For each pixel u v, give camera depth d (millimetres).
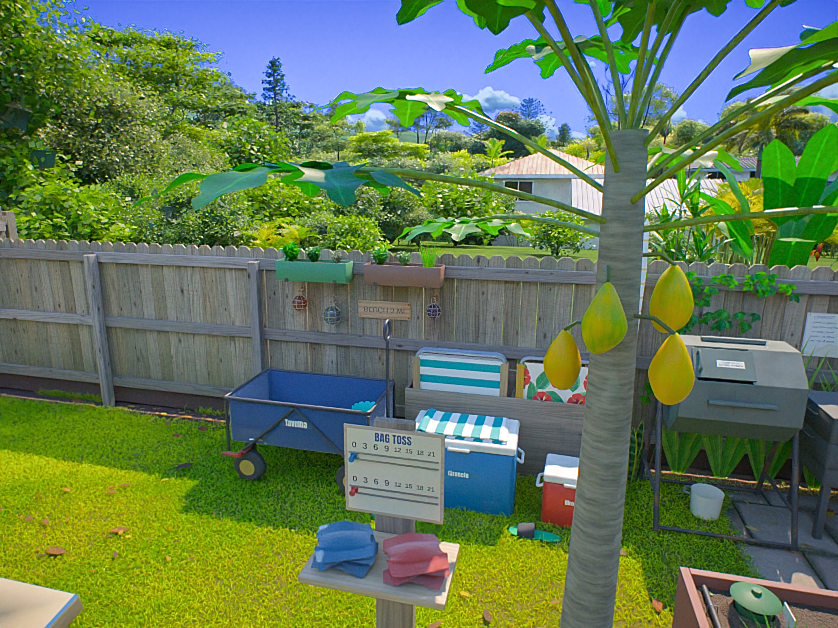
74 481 3297
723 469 3303
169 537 2760
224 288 3983
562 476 2819
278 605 2337
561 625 1352
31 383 4674
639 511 3012
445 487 3000
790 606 1406
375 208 16462
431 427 3048
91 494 3161
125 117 20736
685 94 1001
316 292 3808
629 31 1177
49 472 3391
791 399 2548
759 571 2548
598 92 1250
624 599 2350
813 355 3116
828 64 1101
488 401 3317
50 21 15047
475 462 2923
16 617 1992
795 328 3115
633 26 1167
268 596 2370
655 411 3009
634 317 1129
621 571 2547
